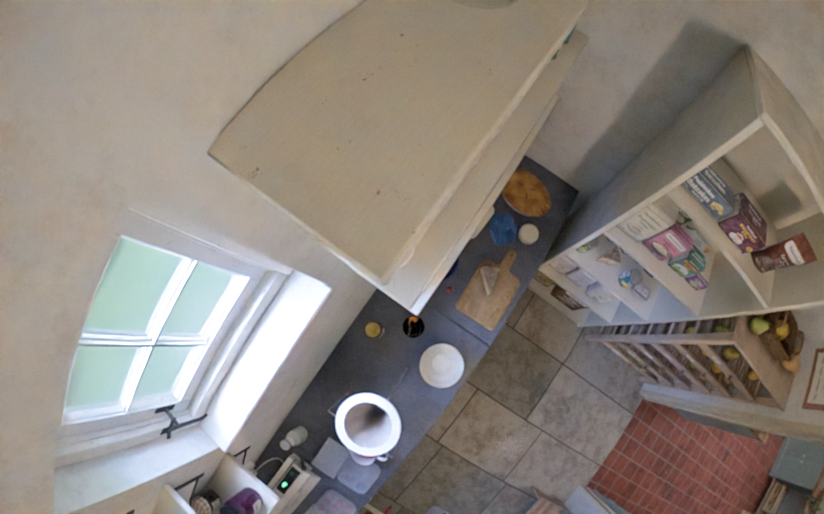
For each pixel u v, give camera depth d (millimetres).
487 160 537
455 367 1154
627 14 451
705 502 1413
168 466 482
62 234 140
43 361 145
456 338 1201
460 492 1784
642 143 785
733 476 1399
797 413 423
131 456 414
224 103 230
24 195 92
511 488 1755
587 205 1226
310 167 228
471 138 221
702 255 809
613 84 684
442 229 520
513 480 1766
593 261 1219
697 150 432
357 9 267
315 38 265
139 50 124
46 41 53
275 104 246
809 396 385
